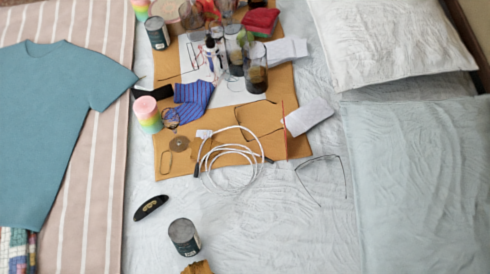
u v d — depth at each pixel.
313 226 1.335
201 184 1.442
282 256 1.299
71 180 1.464
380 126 1.338
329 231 1.323
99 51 1.748
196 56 1.713
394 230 1.171
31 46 1.788
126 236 1.369
